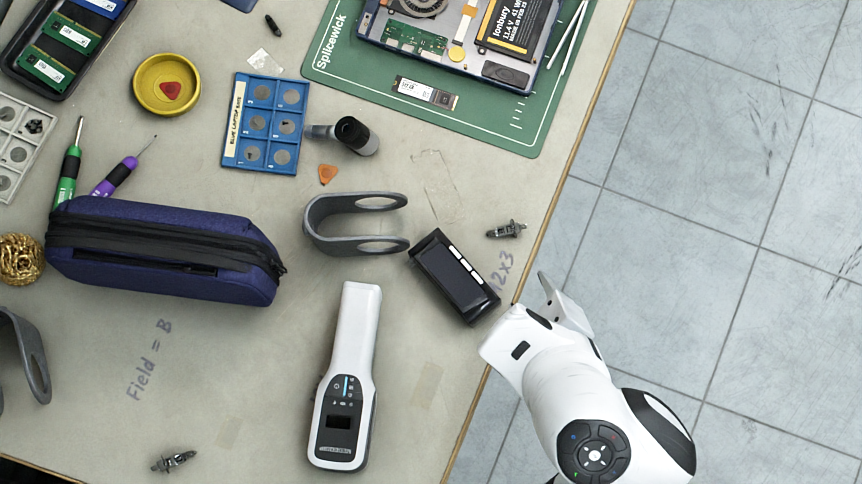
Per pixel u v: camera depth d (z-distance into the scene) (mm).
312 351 1751
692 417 2563
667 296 2594
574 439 1337
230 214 1655
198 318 1741
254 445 1724
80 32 1776
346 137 1746
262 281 1660
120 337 1727
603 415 1341
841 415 2595
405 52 1813
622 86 2649
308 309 1759
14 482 2238
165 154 1769
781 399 2587
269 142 1780
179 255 1599
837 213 2658
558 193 1823
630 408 1401
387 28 1813
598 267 2588
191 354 1733
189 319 1740
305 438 1733
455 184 1806
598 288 2581
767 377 2591
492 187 1811
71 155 1740
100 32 1781
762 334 2603
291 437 1731
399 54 1823
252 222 1768
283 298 1757
